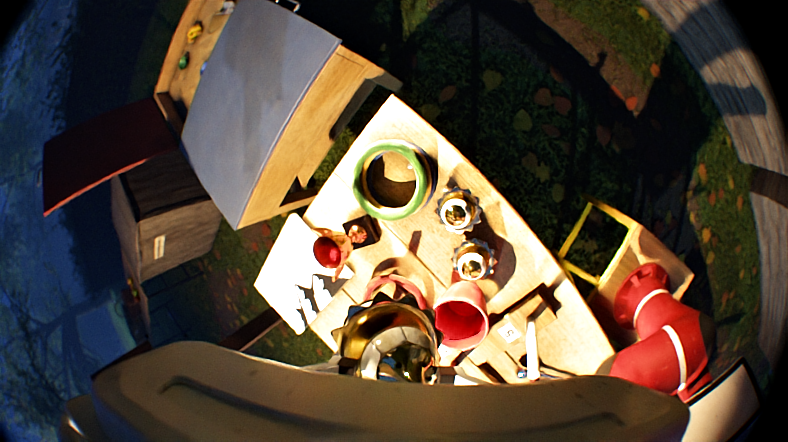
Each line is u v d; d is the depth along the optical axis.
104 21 1.207
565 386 0.078
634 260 0.470
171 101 1.163
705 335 0.161
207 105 0.877
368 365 0.133
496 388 0.085
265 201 1.036
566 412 0.059
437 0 0.897
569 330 0.426
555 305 0.428
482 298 0.440
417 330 0.143
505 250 0.445
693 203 0.619
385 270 0.563
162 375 0.060
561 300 0.420
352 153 0.512
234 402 0.063
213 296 2.490
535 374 0.309
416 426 0.061
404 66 1.084
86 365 6.698
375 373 0.129
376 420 0.064
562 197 0.960
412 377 0.117
